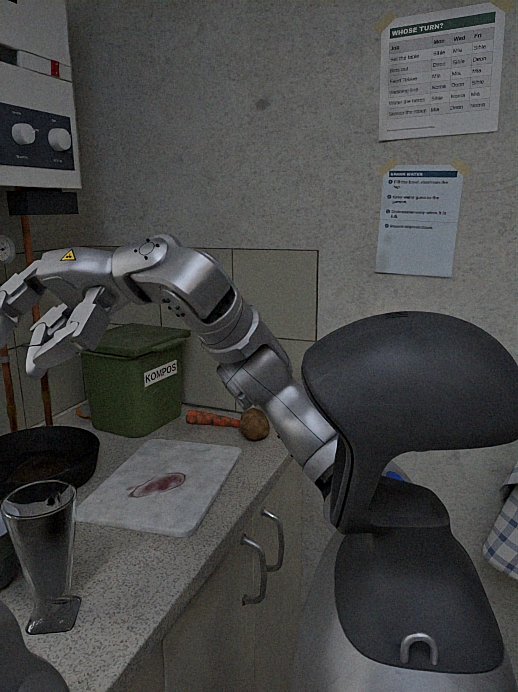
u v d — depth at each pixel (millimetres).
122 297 513
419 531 332
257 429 1107
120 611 651
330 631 348
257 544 913
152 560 745
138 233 1272
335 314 1131
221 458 1024
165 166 1201
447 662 302
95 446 1025
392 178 1019
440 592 331
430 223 1012
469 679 296
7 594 682
